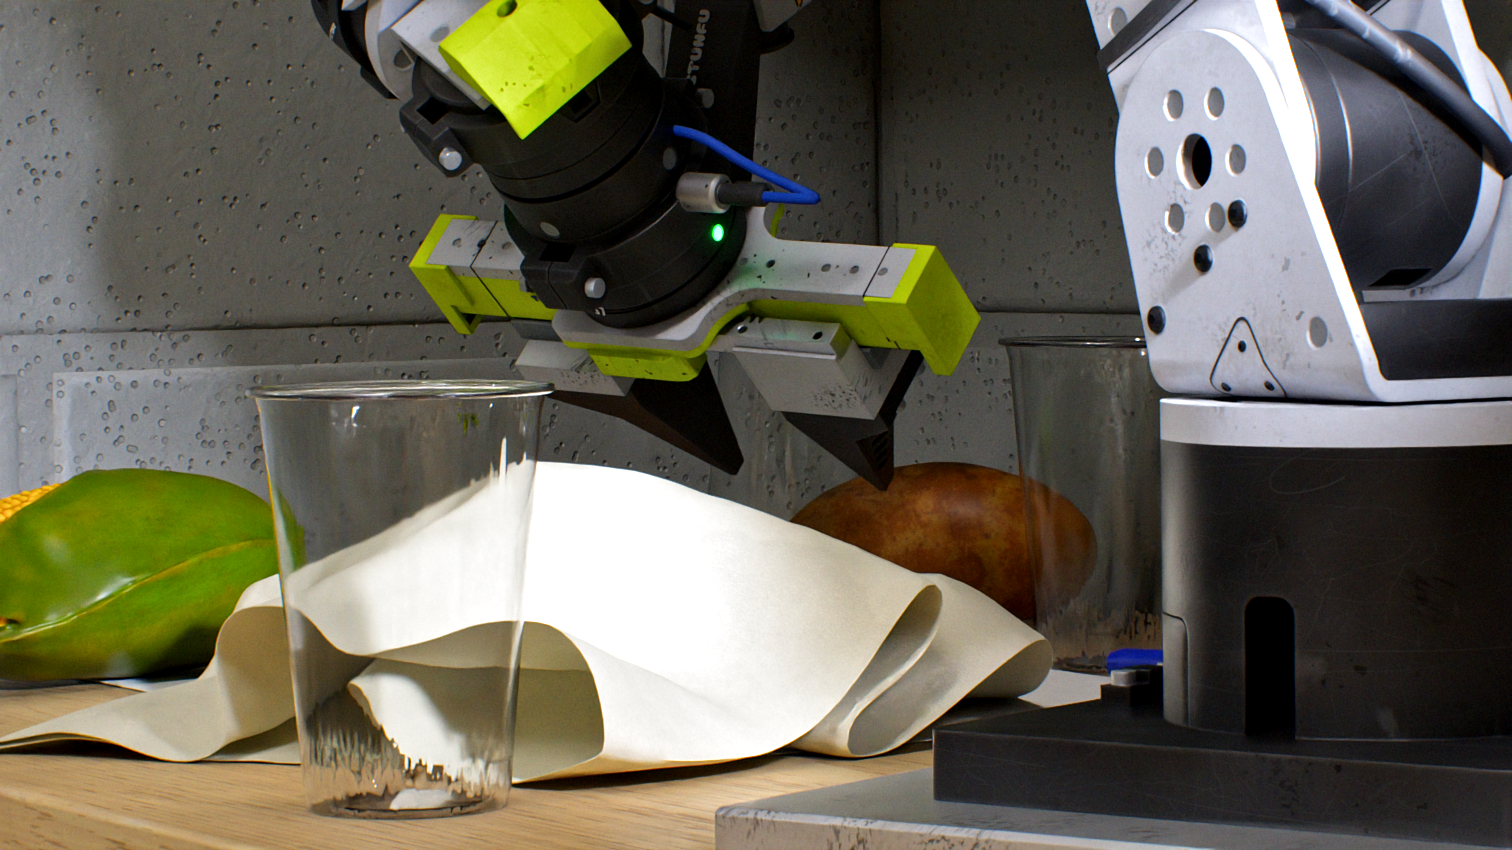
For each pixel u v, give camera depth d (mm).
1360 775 879
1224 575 926
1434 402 928
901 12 1611
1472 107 947
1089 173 1523
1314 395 926
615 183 1247
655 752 1053
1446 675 910
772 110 1599
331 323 1502
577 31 1212
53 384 1446
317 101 1495
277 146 1487
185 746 1128
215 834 987
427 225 1520
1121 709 975
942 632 1138
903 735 1118
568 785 1064
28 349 1441
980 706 1216
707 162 1265
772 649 1117
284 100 1488
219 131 1475
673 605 1125
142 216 1460
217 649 1108
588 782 1069
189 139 1469
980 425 1581
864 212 1622
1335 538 911
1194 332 952
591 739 1098
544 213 1255
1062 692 1249
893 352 1289
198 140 1471
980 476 1403
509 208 1271
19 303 1437
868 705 1126
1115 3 979
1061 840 885
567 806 1026
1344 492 910
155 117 1462
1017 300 1560
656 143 1252
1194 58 949
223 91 1475
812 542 1129
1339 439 909
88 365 1453
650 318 1282
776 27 1312
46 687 1309
